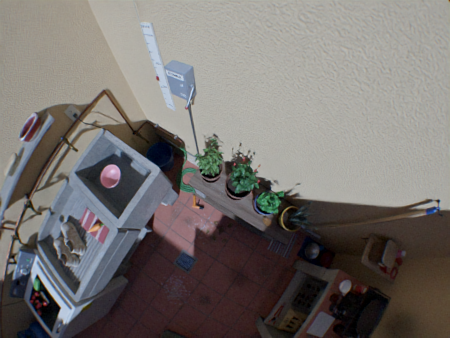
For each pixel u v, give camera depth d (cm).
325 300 82.8
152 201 113.8
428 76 12.2
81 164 104.9
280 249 167.9
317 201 97.1
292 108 53.9
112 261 99.9
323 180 76.1
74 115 81.9
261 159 98.7
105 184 109.8
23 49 30.6
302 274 144.0
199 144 136.2
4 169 49.0
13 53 26.7
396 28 11.6
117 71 94.0
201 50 52.9
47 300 65.8
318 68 35.2
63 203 102.0
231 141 101.8
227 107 75.8
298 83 43.8
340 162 58.5
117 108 112.8
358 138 43.7
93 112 96.8
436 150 20.4
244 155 107.4
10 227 60.0
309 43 30.7
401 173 37.6
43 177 80.2
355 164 53.2
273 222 120.3
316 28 26.0
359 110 36.1
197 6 35.9
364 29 18.0
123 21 52.1
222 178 130.7
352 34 21.2
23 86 42.3
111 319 140.9
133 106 129.5
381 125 33.5
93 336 128.9
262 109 63.8
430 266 38.8
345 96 36.3
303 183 91.1
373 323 51.7
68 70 62.4
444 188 22.0
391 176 42.4
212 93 72.7
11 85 35.3
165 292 155.6
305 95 45.8
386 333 41.1
